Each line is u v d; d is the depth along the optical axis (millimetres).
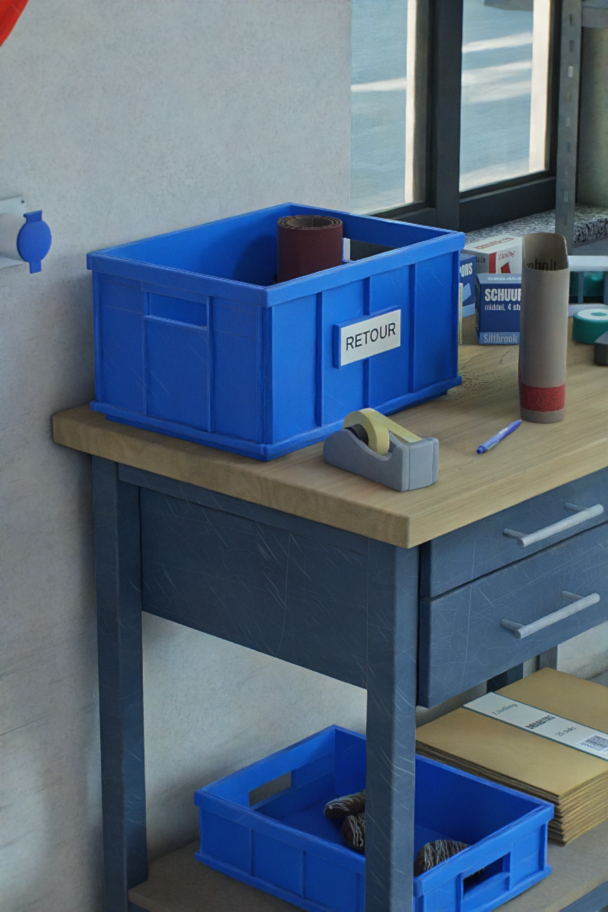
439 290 3070
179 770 3408
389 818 2874
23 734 3149
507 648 2957
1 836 3158
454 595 2845
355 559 2876
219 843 3280
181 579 3095
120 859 3243
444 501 2734
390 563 2773
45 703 3168
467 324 3482
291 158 3312
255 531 2981
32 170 2949
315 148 3346
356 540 2808
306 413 2903
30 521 3075
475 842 3338
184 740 3402
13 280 2964
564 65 3729
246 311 2824
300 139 3318
